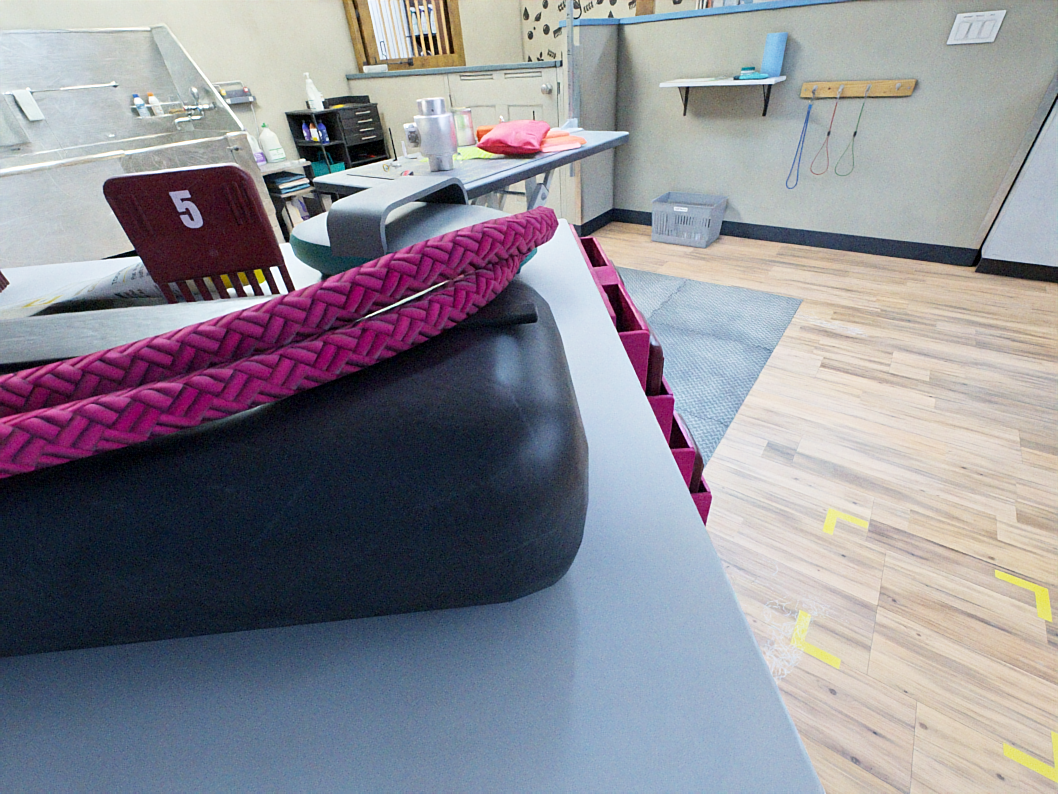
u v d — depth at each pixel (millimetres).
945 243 2674
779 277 2714
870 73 2492
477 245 91
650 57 3041
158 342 72
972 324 2164
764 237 3201
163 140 3096
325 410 76
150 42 2920
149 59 2940
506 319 94
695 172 3244
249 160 2971
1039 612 1109
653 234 3308
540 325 102
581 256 269
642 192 3531
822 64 2582
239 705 89
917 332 2139
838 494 1427
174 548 73
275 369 73
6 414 68
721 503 1428
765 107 2817
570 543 87
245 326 74
